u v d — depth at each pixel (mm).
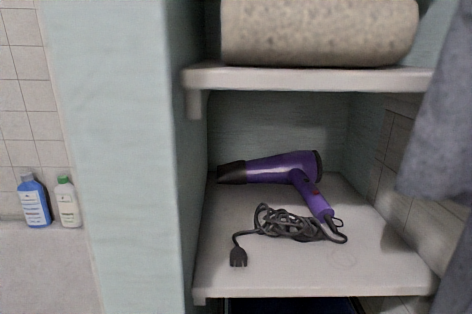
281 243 496
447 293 314
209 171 783
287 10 289
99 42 221
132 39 221
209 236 511
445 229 418
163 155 259
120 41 222
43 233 1098
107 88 235
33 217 1077
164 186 271
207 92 450
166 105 242
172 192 273
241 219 564
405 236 510
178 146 283
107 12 214
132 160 260
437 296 338
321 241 503
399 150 529
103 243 293
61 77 230
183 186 320
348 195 667
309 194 580
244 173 670
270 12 289
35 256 1128
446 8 418
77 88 234
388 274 431
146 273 310
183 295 327
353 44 300
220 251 473
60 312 1113
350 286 408
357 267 444
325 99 724
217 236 511
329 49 303
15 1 861
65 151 1047
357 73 295
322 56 315
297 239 498
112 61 227
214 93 710
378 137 601
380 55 314
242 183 684
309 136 760
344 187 706
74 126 246
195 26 440
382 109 586
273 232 526
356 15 291
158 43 223
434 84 272
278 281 414
